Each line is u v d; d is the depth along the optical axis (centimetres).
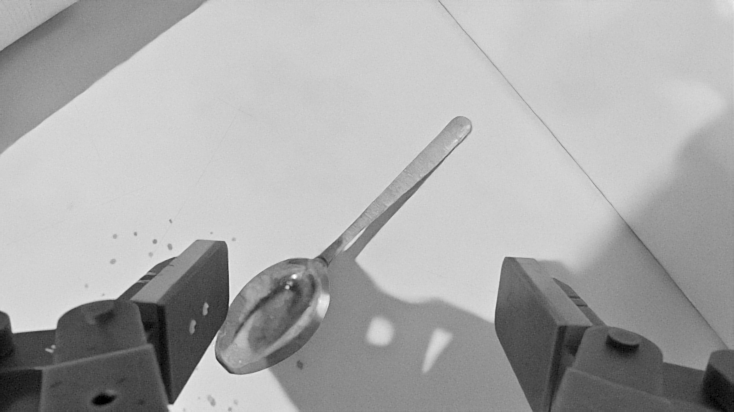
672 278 17.9
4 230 16.7
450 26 23.1
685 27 13.4
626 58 15.6
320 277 16.1
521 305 10.3
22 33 18.3
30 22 17.9
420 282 17.2
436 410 15.3
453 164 19.6
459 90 21.4
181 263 10.0
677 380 7.5
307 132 19.7
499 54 21.2
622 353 7.3
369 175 19.0
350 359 15.8
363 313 16.5
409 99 20.9
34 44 20.5
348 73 21.2
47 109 19.1
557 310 8.8
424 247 17.8
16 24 17.2
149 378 5.3
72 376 5.2
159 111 19.5
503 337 11.5
